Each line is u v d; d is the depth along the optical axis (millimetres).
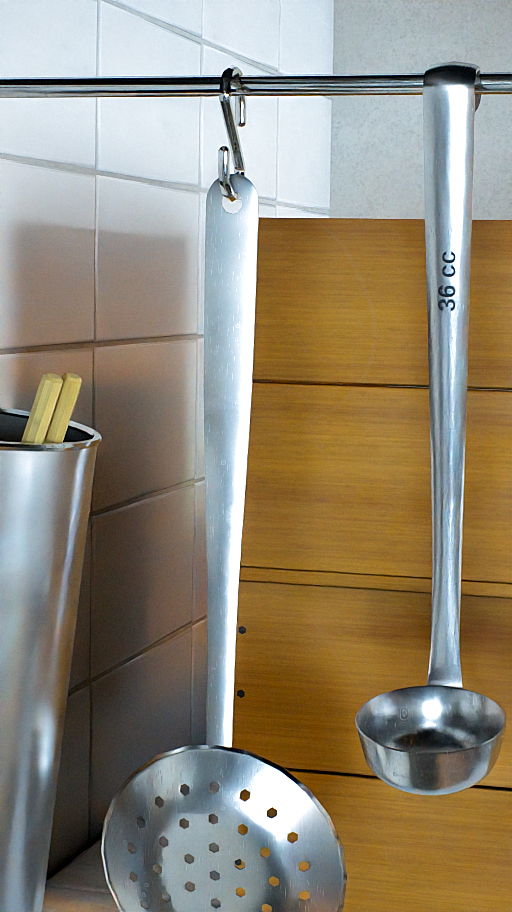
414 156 1622
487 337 894
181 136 1238
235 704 946
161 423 1222
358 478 917
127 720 1183
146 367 1189
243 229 723
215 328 728
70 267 1055
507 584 901
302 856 733
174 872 746
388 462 912
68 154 1045
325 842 734
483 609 908
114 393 1134
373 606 923
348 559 922
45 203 1016
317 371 918
